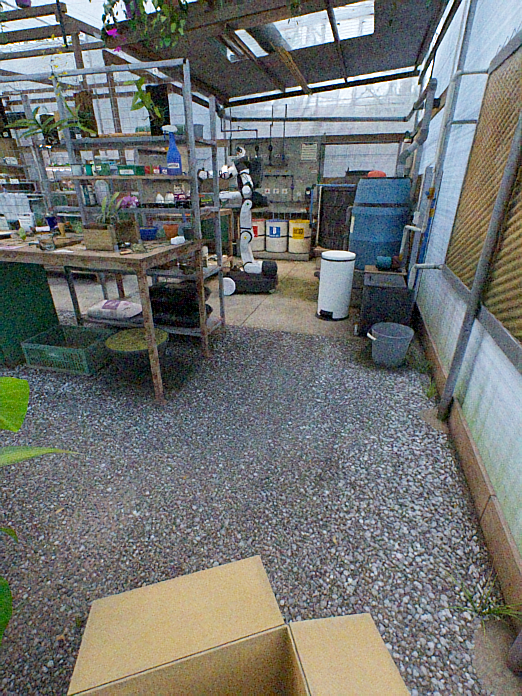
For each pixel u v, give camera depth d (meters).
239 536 1.256
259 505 1.385
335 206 4.757
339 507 1.376
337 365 2.454
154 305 2.670
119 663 0.616
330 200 4.807
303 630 0.657
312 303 3.712
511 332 1.278
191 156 2.018
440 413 1.854
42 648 0.954
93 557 1.191
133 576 1.134
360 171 4.703
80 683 0.588
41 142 2.318
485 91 1.941
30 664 0.926
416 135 3.482
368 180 3.150
